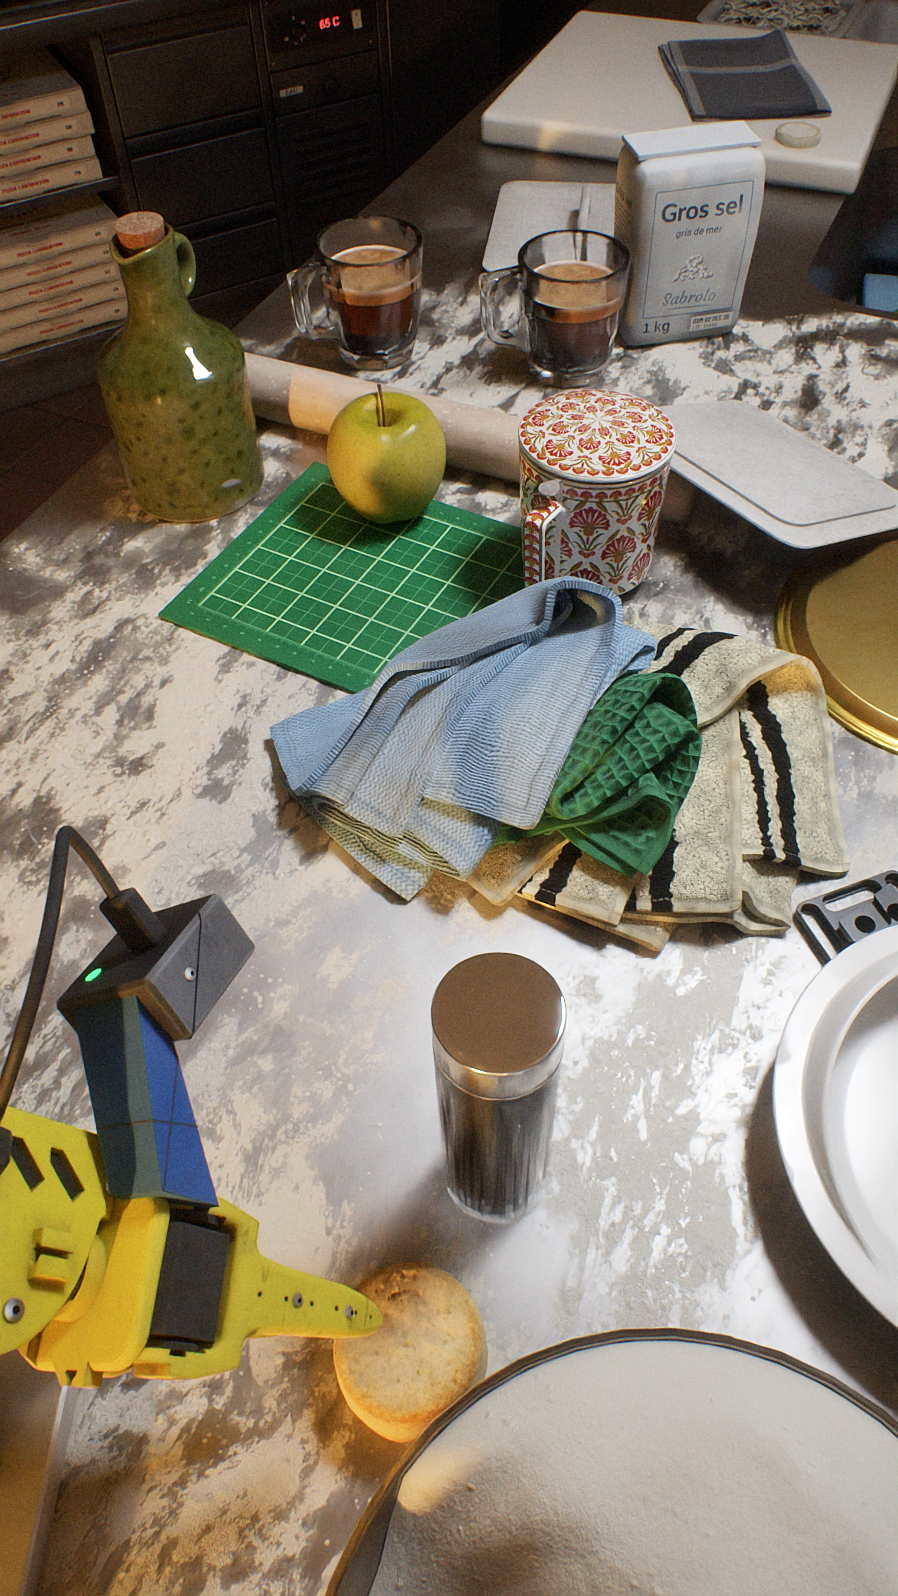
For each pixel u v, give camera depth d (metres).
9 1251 0.290
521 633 0.583
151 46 2.058
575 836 0.552
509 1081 0.355
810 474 0.726
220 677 0.663
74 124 2.105
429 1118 0.491
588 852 0.545
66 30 1.954
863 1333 0.433
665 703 0.572
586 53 1.197
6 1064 0.284
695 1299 0.441
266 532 0.742
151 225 0.644
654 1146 0.480
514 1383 0.360
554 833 0.563
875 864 0.569
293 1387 0.426
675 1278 0.446
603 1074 0.502
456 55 2.353
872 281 1.163
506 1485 0.336
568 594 0.605
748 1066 0.502
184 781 0.613
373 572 0.714
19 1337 0.284
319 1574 0.388
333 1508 0.401
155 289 0.661
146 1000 0.316
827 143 1.041
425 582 0.707
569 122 1.084
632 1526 0.319
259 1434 0.416
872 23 1.356
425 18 2.269
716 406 0.800
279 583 0.709
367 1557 0.340
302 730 0.621
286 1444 0.413
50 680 0.665
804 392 0.836
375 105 2.339
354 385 0.781
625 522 0.636
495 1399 0.356
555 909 0.552
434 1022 0.363
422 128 2.424
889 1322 0.406
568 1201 0.467
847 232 1.115
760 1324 0.436
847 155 1.023
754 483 0.691
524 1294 0.445
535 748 0.543
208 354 0.691
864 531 0.687
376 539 0.734
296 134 2.298
